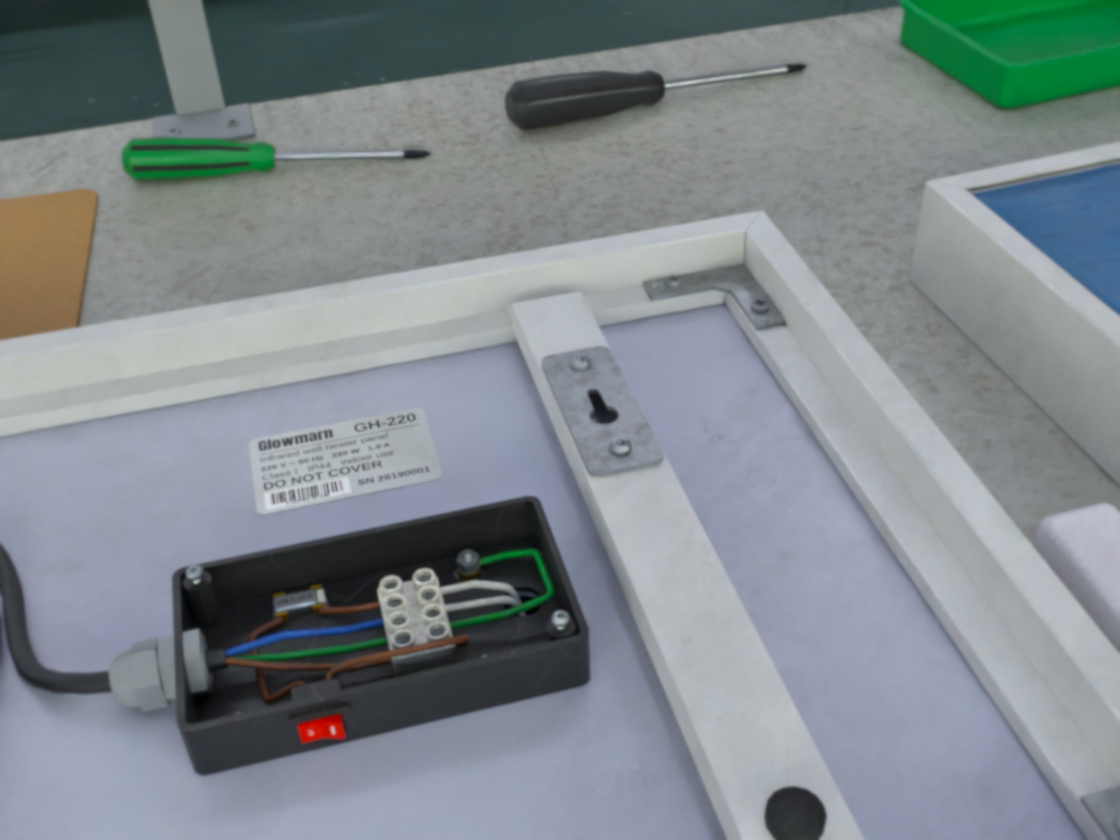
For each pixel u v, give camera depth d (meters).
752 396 0.499
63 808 0.361
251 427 0.495
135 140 0.702
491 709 0.383
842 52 0.822
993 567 0.390
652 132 0.741
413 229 0.663
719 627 0.376
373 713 0.371
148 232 0.670
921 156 0.706
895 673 0.389
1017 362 0.536
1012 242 0.529
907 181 0.684
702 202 0.674
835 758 0.365
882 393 0.452
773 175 0.695
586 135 0.741
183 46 0.750
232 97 2.648
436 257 0.640
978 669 0.383
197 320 0.505
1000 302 0.538
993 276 0.539
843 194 0.676
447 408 0.500
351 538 0.414
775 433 0.481
